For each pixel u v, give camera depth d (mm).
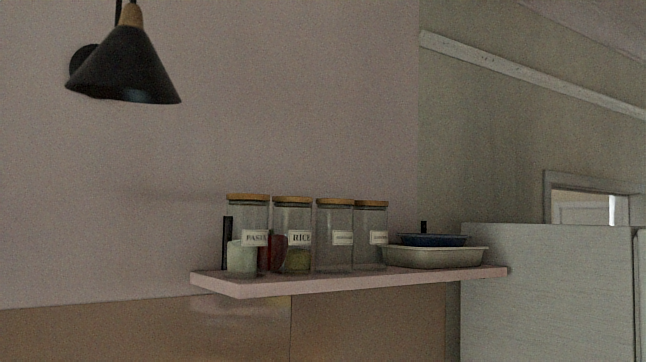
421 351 1575
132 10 842
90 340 1002
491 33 1897
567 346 1345
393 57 1571
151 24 1113
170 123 1128
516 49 1995
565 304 1357
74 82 778
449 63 1737
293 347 1290
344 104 1440
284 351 1273
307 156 1352
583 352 1310
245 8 1259
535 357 1416
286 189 1306
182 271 1128
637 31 2507
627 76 2617
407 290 1550
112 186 1046
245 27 1257
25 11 966
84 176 1015
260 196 1035
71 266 992
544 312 1403
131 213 1067
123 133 1065
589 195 5019
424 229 1612
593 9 2240
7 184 934
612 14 2317
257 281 991
